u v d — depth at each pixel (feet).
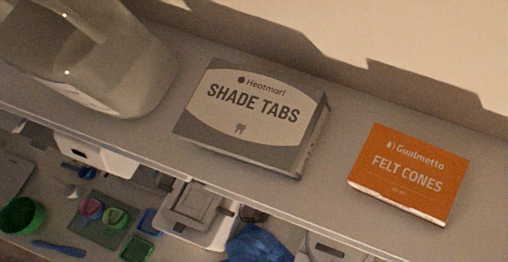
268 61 2.723
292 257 4.938
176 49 2.762
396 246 2.326
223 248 4.892
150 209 5.107
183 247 5.016
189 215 4.665
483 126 2.450
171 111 2.614
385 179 2.220
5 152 5.381
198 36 2.794
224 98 2.372
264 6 2.089
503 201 2.402
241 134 2.298
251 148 2.271
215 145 2.279
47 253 5.012
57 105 2.638
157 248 5.016
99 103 2.333
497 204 2.397
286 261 4.905
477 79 1.981
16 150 5.450
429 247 2.322
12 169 5.304
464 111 2.357
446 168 2.235
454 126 2.558
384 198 2.267
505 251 2.310
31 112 2.624
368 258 4.500
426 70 2.082
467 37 1.702
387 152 2.269
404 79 2.265
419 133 2.545
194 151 2.525
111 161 4.309
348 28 1.985
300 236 5.041
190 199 4.735
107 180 5.302
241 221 5.110
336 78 2.599
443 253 2.311
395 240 2.337
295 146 2.271
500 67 1.815
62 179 5.313
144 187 5.208
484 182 2.440
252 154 2.259
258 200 2.421
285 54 2.547
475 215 2.377
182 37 2.791
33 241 5.026
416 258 2.304
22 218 5.114
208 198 4.726
